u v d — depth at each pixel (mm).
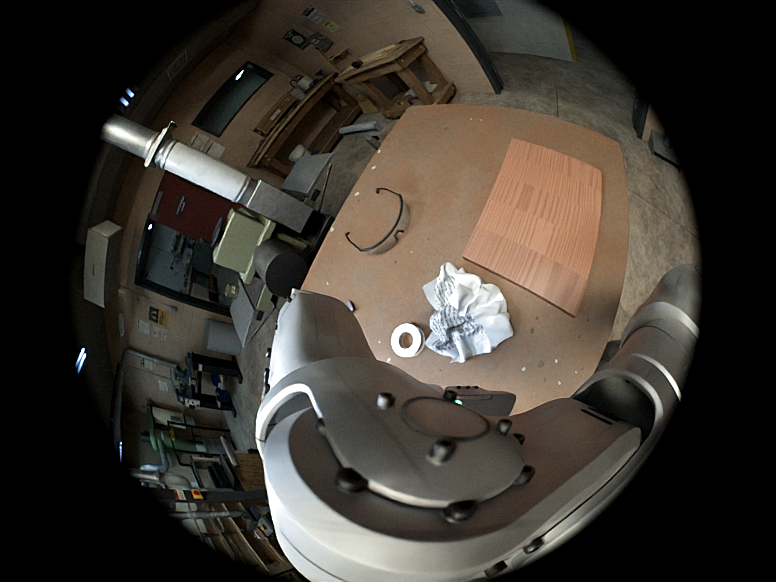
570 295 257
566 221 279
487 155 420
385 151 621
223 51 905
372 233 552
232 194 623
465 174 444
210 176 521
